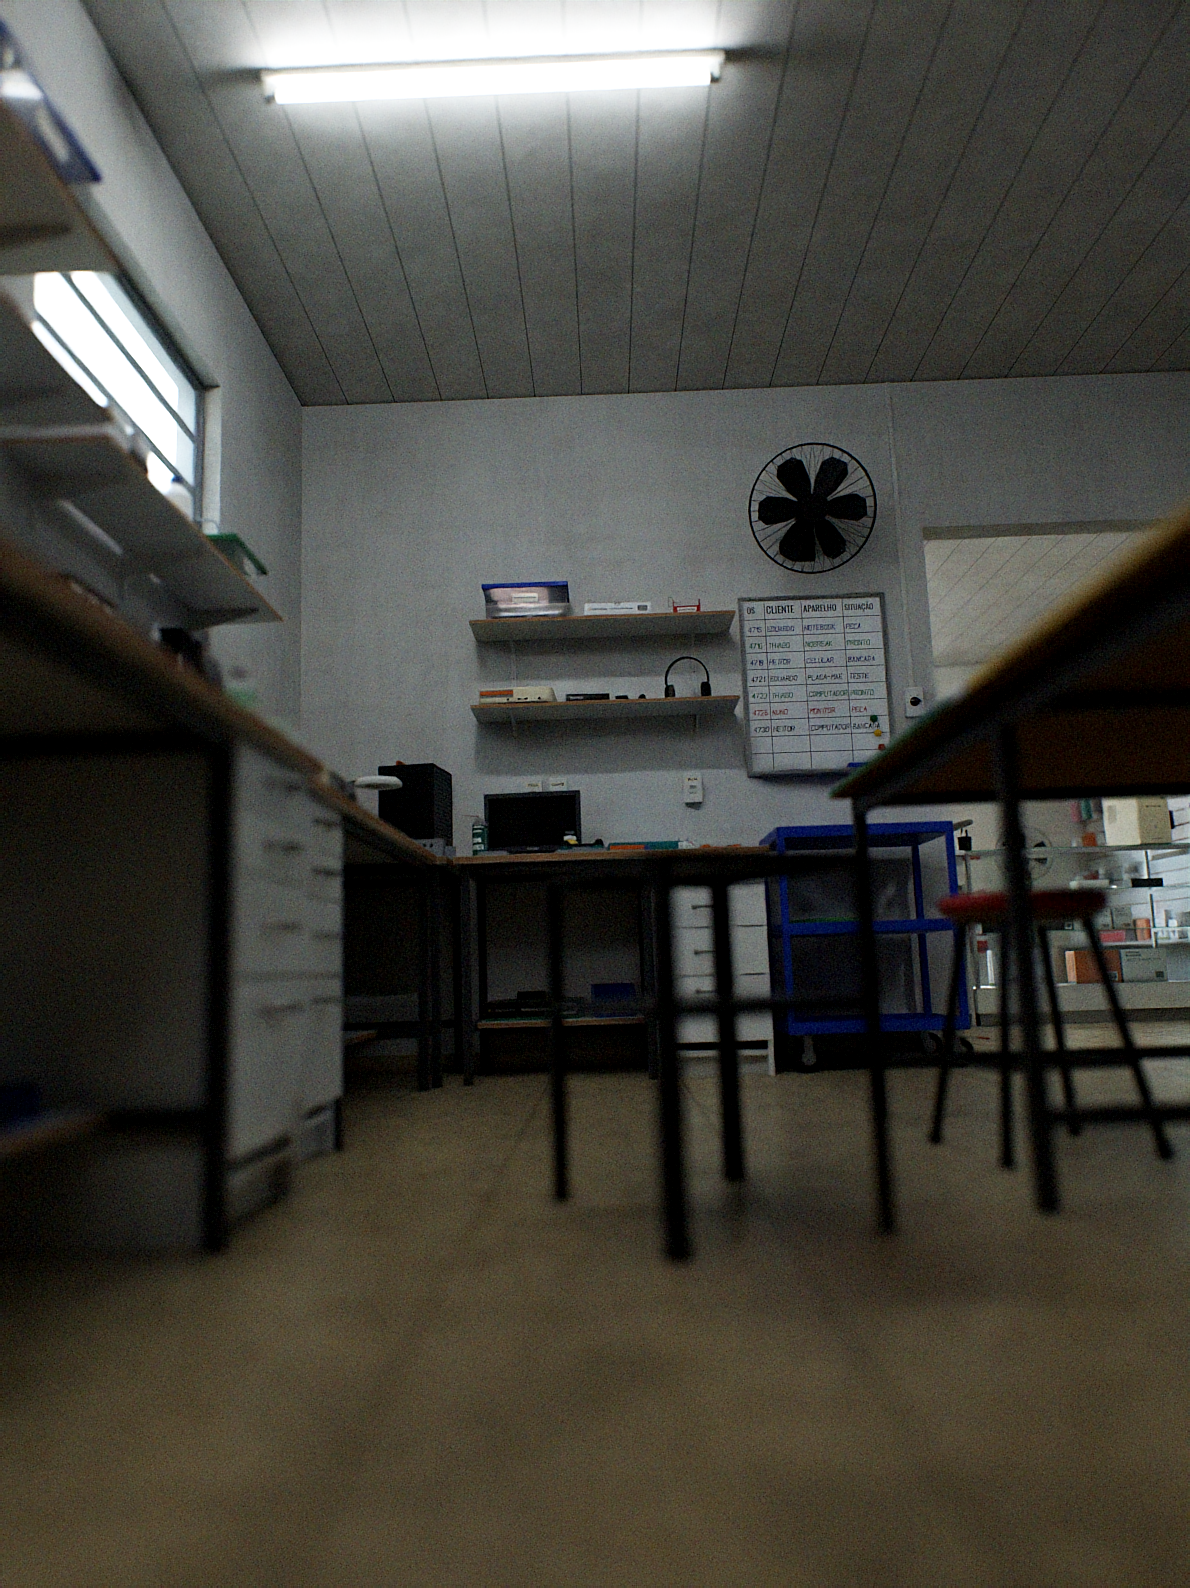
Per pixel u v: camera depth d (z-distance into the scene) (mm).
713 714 4607
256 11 2862
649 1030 3859
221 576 3131
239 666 3874
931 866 4495
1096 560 7087
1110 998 2139
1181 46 3073
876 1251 1478
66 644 1192
